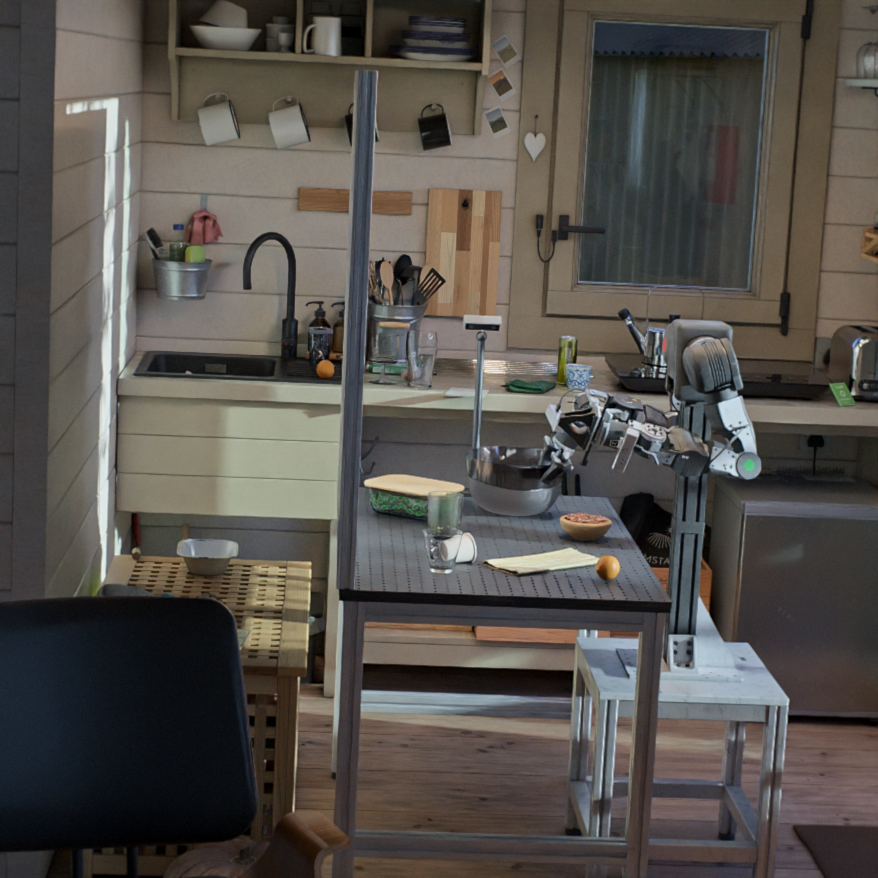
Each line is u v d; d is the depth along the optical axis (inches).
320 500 227.96
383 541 182.11
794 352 249.07
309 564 212.56
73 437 186.97
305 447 226.89
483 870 186.38
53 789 130.25
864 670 233.13
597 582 171.10
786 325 247.84
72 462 186.84
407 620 165.57
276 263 245.03
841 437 251.85
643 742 168.56
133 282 239.45
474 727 227.28
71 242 179.09
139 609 133.45
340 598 164.62
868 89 244.97
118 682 132.20
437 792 206.02
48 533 171.77
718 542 243.72
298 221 244.30
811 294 248.01
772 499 232.64
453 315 245.97
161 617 133.42
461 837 169.42
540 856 169.39
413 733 224.12
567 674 249.51
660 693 177.28
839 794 211.53
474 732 225.54
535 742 223.24
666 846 179.43
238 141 242.41
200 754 132.29
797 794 210.87
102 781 131.32
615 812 202.97
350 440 162.53
